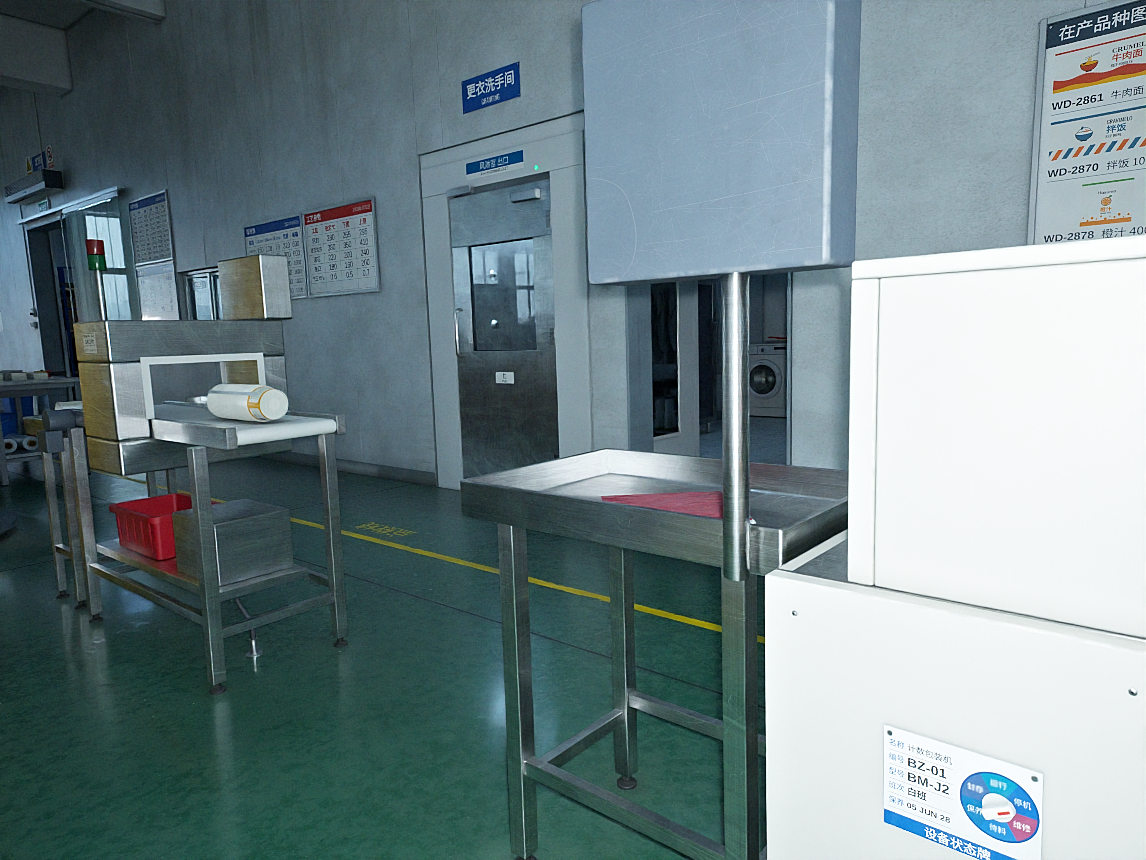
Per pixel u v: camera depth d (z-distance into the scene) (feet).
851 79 2.946
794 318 11.580
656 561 11.437
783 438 23.490
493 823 5.469
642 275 3.439
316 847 5.294
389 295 17.951
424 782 5.993
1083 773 2.434
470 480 4.773
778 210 2.991
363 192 18.125
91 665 8.446
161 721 7.134
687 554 3.692
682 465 5.402
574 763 6.179
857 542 2.907
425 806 5.692
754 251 3.075
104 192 27.214
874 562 2.892
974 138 9.789
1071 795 2.464
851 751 2.919
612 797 4.470
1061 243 2.390
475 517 4.675
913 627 2.713
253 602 10.244
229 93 21.503
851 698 2.893
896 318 2.728
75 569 10.202
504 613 4.799
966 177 9.893
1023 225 9.553
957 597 2.707
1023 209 9.535
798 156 2.916
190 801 5.884
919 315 2.678
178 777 6.212
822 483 4.749
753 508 4.573
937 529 2.722
